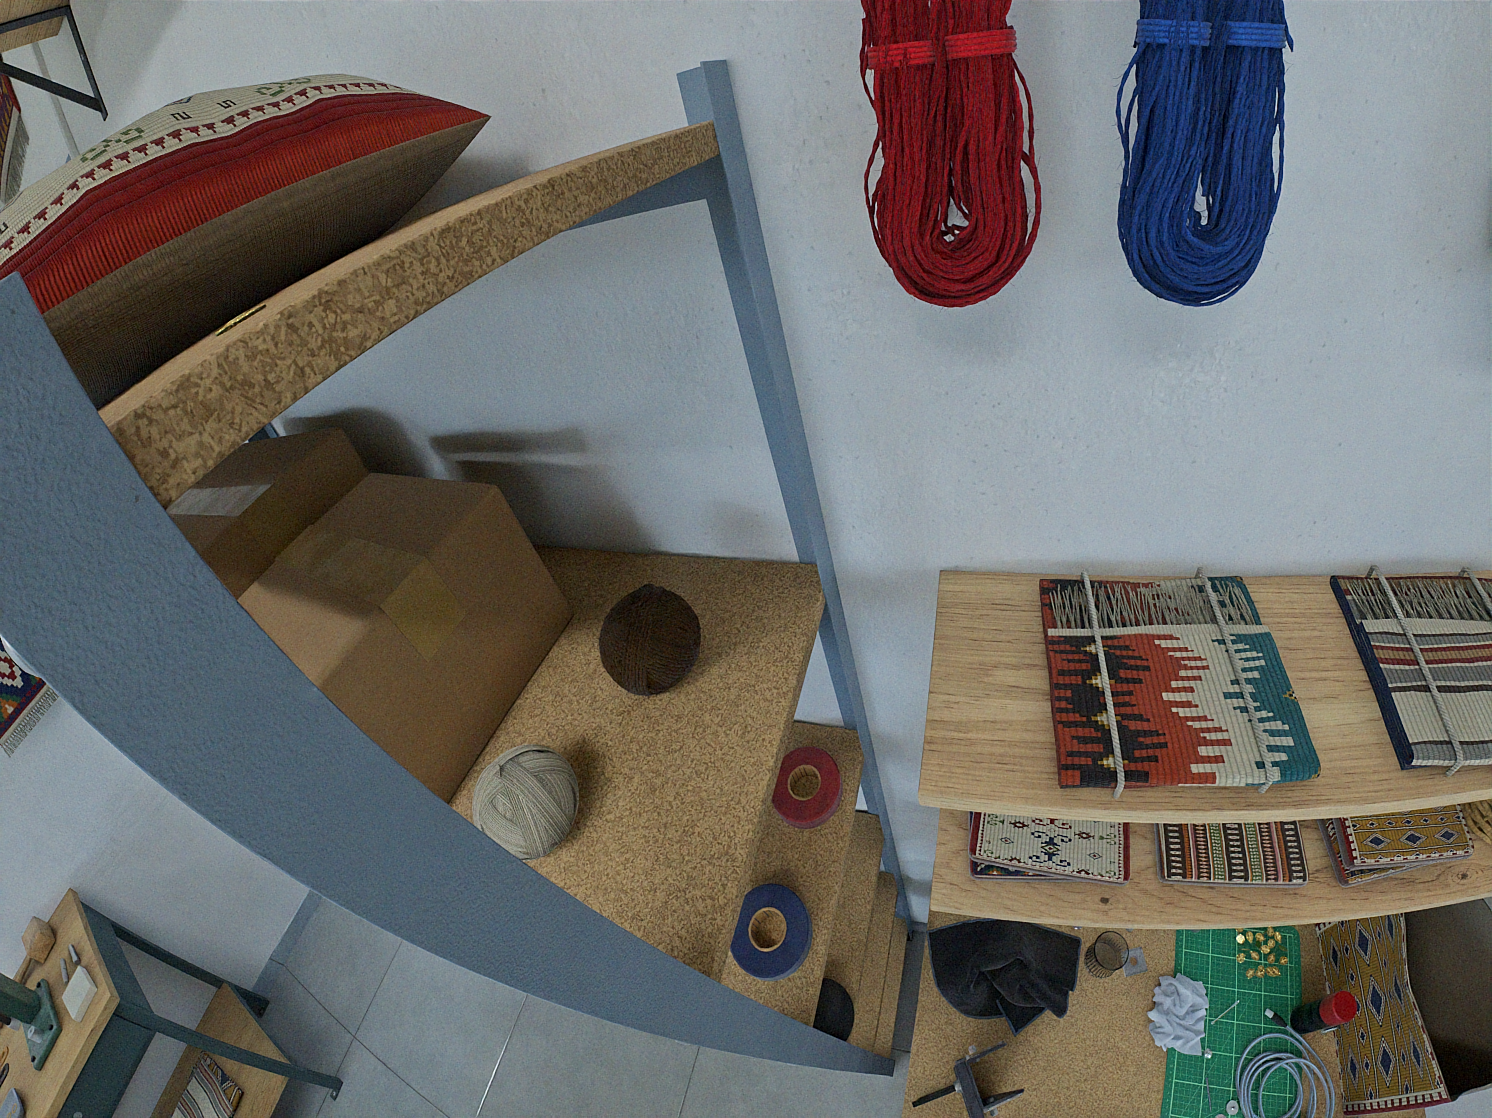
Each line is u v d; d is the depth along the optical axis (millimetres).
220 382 79
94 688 52
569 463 527
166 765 63
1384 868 377
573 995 163
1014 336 350
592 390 463
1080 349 343
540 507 584
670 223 358
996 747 351
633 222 363
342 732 101
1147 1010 676
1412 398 290
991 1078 659
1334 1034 538
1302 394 316
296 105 200
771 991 475
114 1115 553
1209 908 430
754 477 478
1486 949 405
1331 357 296
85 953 575
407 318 123
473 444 550
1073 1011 707
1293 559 391
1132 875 477
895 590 522
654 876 320
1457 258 232
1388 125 212
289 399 94
